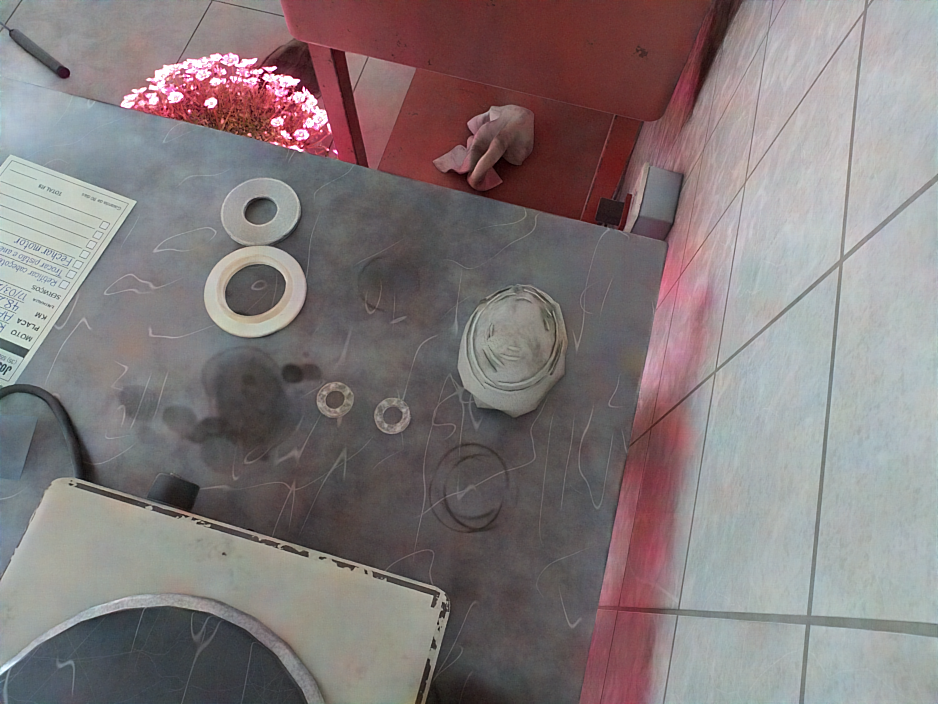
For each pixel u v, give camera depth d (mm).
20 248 477
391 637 333
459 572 402
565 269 475
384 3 769
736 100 580
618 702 447
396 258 477
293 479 421
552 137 1354
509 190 1309
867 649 200
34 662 317
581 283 472
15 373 444
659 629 402
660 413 549
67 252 476
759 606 278
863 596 208
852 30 348
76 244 478
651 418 577
